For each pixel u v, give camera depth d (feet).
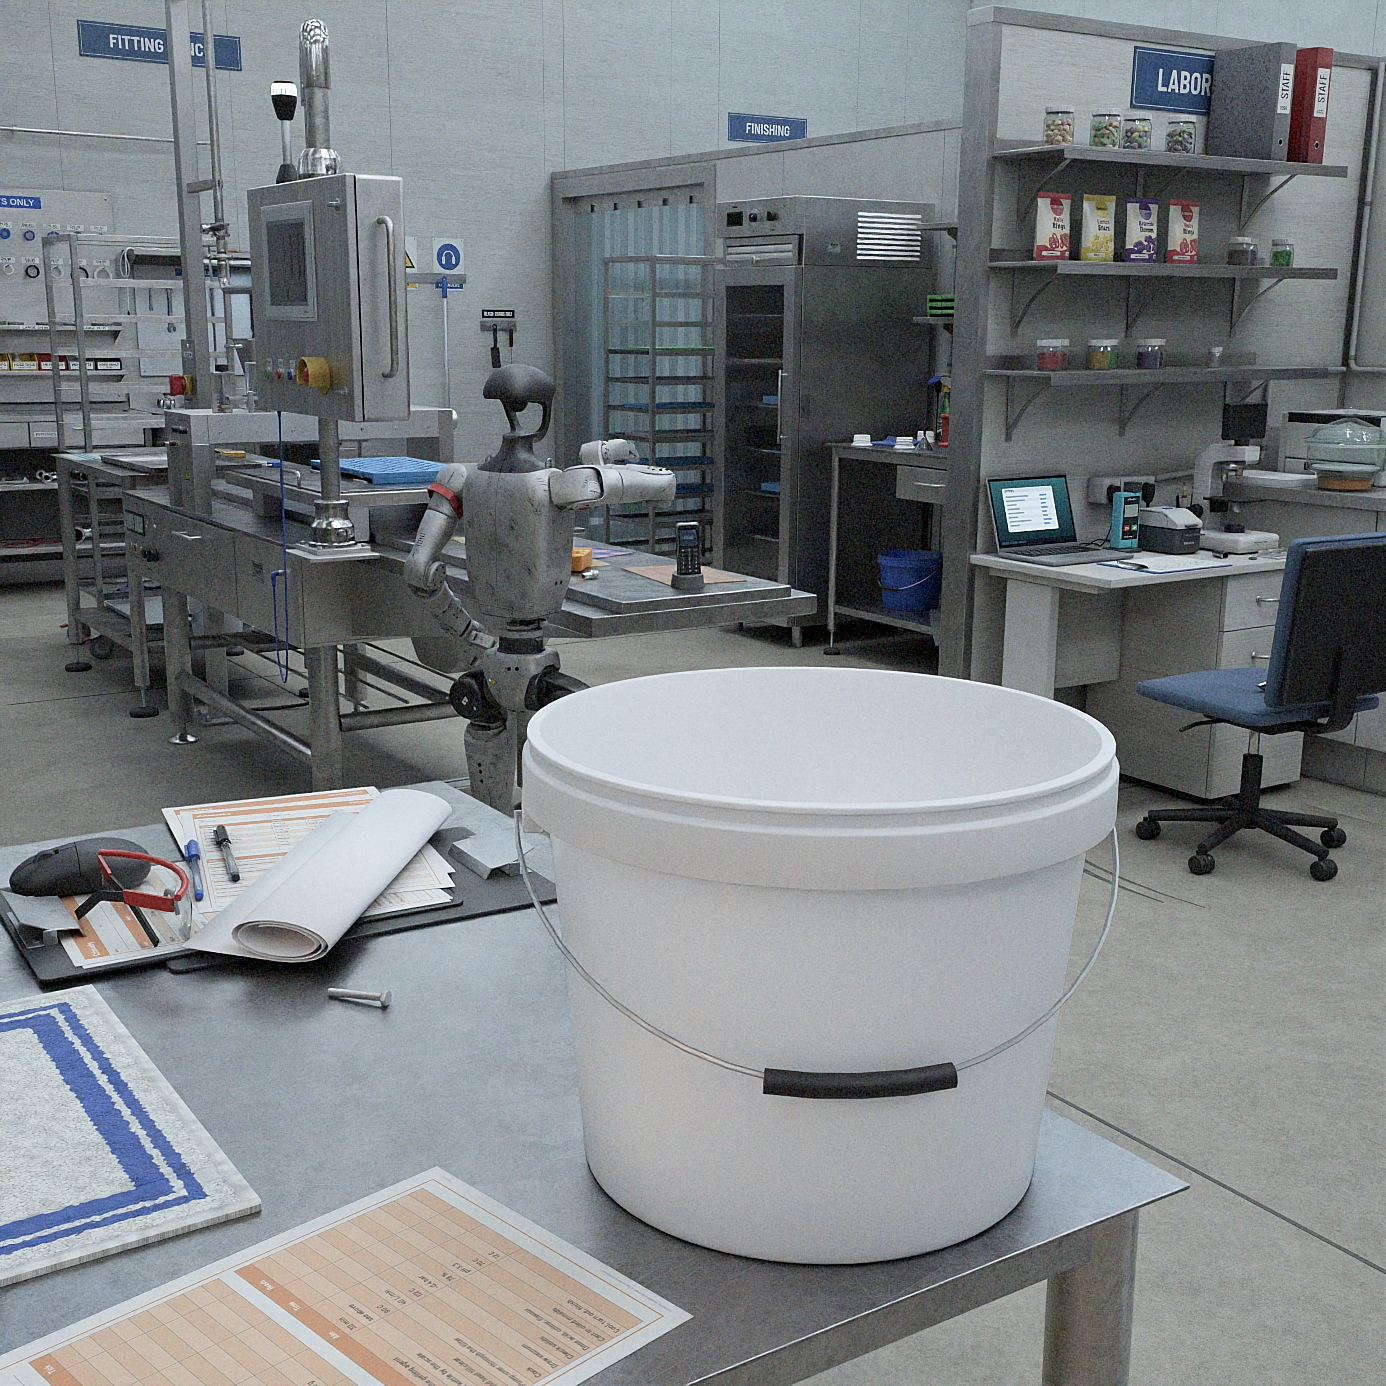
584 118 33.552
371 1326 2.704
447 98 31.919
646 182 30.499
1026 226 16.009
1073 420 16.836
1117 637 17.014
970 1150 2.900
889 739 3.603
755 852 2.621
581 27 33.154
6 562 28.999
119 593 22.901
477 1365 2.606
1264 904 13.723
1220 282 17.621
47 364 28.334
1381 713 16.586
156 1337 2.675
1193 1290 8.273
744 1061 2.785
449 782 17.118
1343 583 13.648
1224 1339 7.885
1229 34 32.619
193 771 17.398
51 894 4.566
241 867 4.852
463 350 33.053
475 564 10.759
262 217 12.541
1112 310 16.842
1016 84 15.613
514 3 32.302
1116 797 2.962
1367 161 18.512
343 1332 2.688
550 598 10.731
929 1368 7.634
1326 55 16.565
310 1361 2.615
